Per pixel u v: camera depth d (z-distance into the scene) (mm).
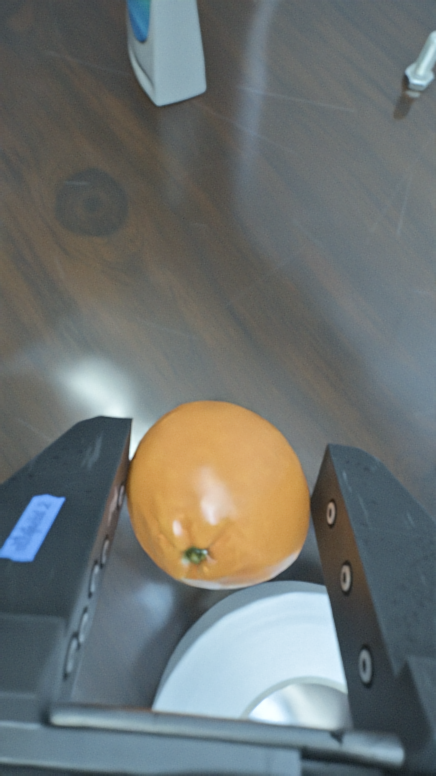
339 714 283
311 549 307
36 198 367
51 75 397
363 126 395
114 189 371
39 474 124
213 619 257
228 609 258
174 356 338
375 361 342
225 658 240
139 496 144
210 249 361
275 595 250
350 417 331
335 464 145
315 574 303
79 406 326
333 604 129
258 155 384
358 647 110
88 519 114
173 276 354
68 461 130
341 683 240
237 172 379
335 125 395
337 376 338
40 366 332
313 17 424
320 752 85
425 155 390
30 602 94
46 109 388
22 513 113
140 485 144
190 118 391
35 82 395
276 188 377
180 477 137
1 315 341
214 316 347
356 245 366
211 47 411
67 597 96
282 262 360
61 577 100
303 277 357
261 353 341
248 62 408
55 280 349
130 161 378
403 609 105
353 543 121
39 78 396
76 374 332
